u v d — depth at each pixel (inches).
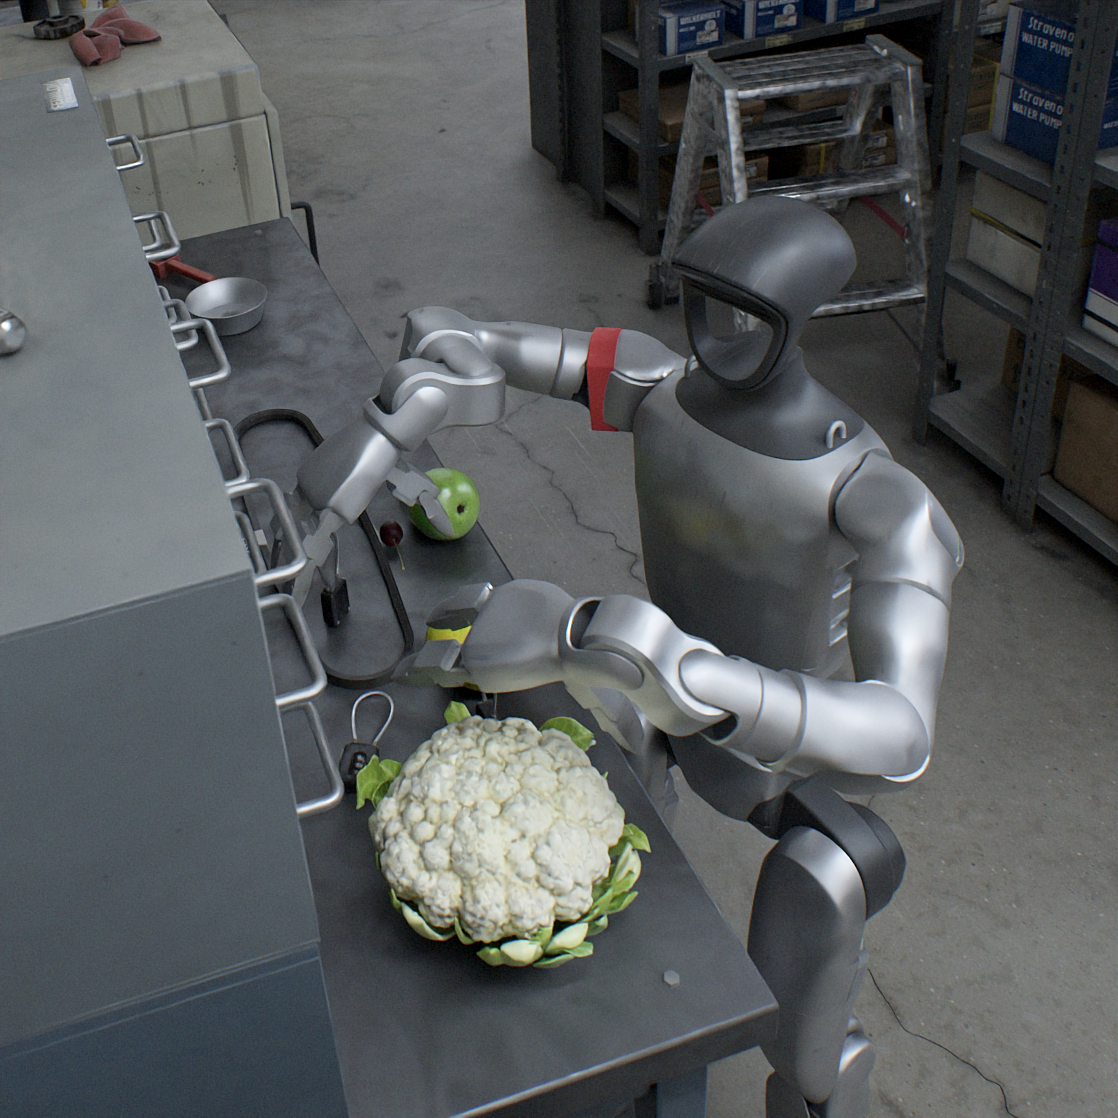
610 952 35.69
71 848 25.52
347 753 42.27
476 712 42.13
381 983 35.70
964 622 90.42
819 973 45.76
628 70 148.38
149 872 26.36
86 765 24.70
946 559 37.11
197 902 27.09
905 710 33.78
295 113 199.48
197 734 25.08
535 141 174.35
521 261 146.75
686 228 125.25
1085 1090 62.74
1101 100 81.82
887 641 35.36
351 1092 33.17
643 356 45.99
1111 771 78.36
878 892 45.60
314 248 93.51
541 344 46.60
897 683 34.67
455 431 118.55
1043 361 92.14
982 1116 62.27
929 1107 62.91
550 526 105.01
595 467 111.23
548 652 34.42
